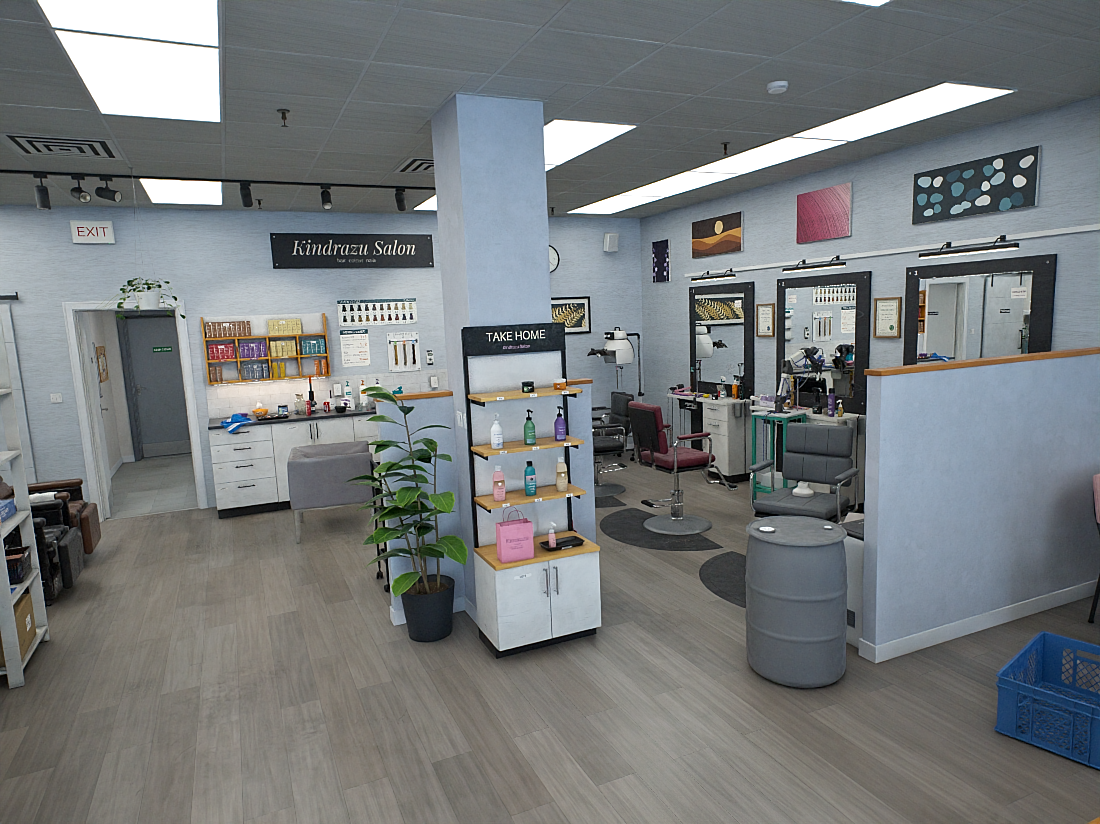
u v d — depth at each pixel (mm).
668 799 2712
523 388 3880
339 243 7614
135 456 10205
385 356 7980
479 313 3926
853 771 2833
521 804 2718
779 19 2972
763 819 2590
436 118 4086
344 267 7663
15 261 6520
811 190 6486
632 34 3053
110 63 3137
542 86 3688
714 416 7533
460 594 4512
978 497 3860
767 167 6129
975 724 3115
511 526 3756
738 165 5934
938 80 3918
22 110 3787
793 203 6700
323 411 7534
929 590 3782
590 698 3434
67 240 6660
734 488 6138
